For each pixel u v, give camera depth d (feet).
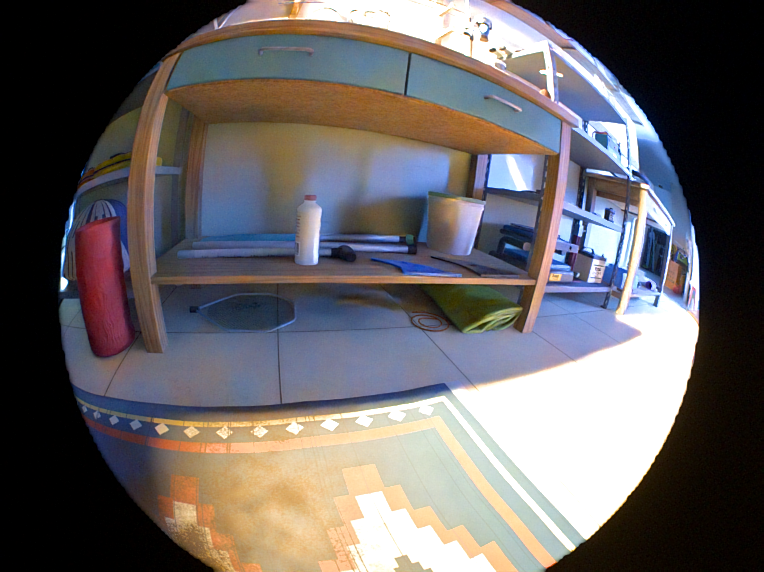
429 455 1.588
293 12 2.432
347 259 2.825
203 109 2.136
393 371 2.455
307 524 1.053
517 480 1.373
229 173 3.368
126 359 1.843
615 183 4.581
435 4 2.967
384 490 1.321
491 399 2.178
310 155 3.644
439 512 1.192
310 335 2.857
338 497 1.244
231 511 1.002
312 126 3.488
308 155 3.635
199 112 2.216
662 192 15.989
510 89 2.152
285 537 0.949
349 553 0.926
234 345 2.466
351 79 1.780
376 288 4.407
